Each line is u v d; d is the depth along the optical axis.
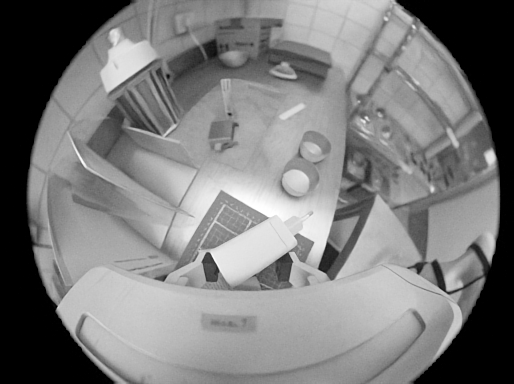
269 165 0.244
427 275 0.136
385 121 0.511
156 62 0.114
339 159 0.265
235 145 0.250
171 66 0.267
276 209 0.223
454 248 0.381
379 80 0.231
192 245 0.193
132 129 0.153
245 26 0.235
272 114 0.283
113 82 0.073
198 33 0.242
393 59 0.134
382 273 0.053
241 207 0.217
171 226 0.199
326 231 0.220
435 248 0.660
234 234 0.204
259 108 0.286
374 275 0.054
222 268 0.074
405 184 1.419
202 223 0.204
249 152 0.248
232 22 0.217
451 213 0.538
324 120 0.296
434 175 1.662
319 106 0.313
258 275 0.190
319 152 0.262
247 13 0.288
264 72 0.350
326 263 0.810
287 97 0.310
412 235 1.098
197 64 0.361
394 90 0.403
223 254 0.079
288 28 0.358
